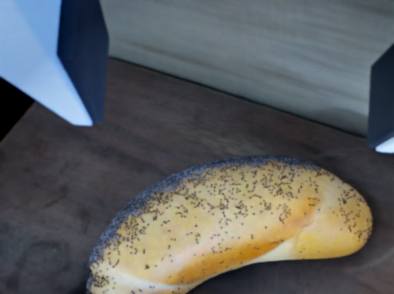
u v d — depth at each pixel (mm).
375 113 102
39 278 302
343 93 327
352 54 300
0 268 306
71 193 327
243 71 349
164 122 347
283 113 345
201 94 356
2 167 338
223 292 292
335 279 292
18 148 345
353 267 295
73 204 323
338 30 291
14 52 63
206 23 328
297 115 361
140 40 367
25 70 70
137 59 385
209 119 346
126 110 353
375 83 102
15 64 67
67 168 335
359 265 295
